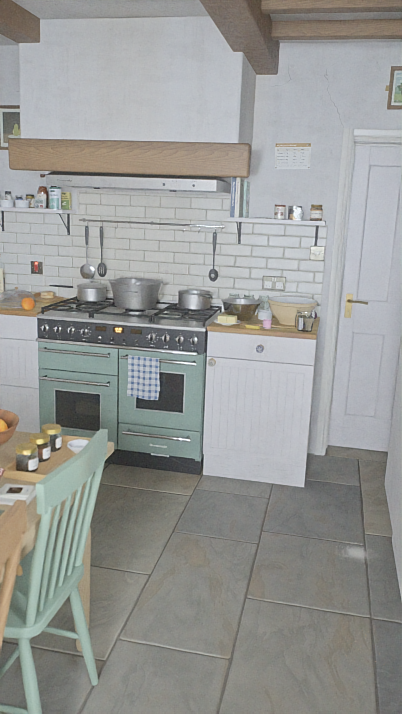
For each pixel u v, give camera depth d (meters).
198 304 3.733
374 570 2.775
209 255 3.927
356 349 4.044
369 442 4.149
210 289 3.974
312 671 2.151
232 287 3.943
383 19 3.055
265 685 2.079
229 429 3.537
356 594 2.595
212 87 3.187
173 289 4.025
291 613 2.456
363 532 3.107
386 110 3.542
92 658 2.023
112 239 4.035
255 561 2.811
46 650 2.203
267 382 3.429
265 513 3.259
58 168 3.426
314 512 3.285
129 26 3.205
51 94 3.367
